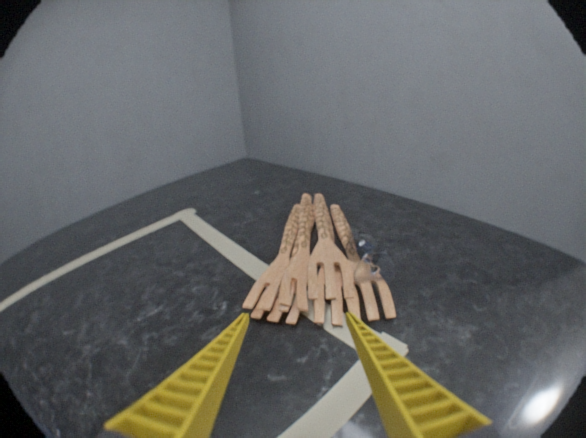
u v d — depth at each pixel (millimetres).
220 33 850
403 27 429
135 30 633
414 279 321
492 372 175
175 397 66
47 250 450
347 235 400
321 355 238
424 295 293
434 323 252
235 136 1073
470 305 262
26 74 389
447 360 206
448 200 522
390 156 603
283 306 274
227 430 168
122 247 449
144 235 487
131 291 335
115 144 750
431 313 265
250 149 1102
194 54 822
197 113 924
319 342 253
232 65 942
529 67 266
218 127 1006
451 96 426
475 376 179
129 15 588
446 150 484
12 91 364
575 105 207
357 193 587
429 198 560
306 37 636
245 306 276
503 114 355
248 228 482
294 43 678
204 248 431
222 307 307
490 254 339
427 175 543
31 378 146
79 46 514
